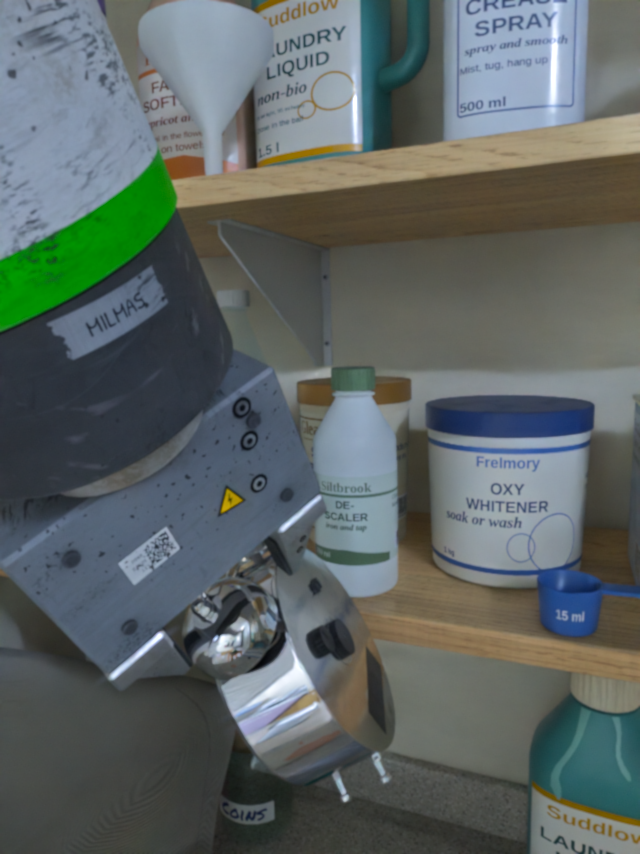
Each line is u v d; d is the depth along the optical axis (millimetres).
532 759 535
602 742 500
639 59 535
